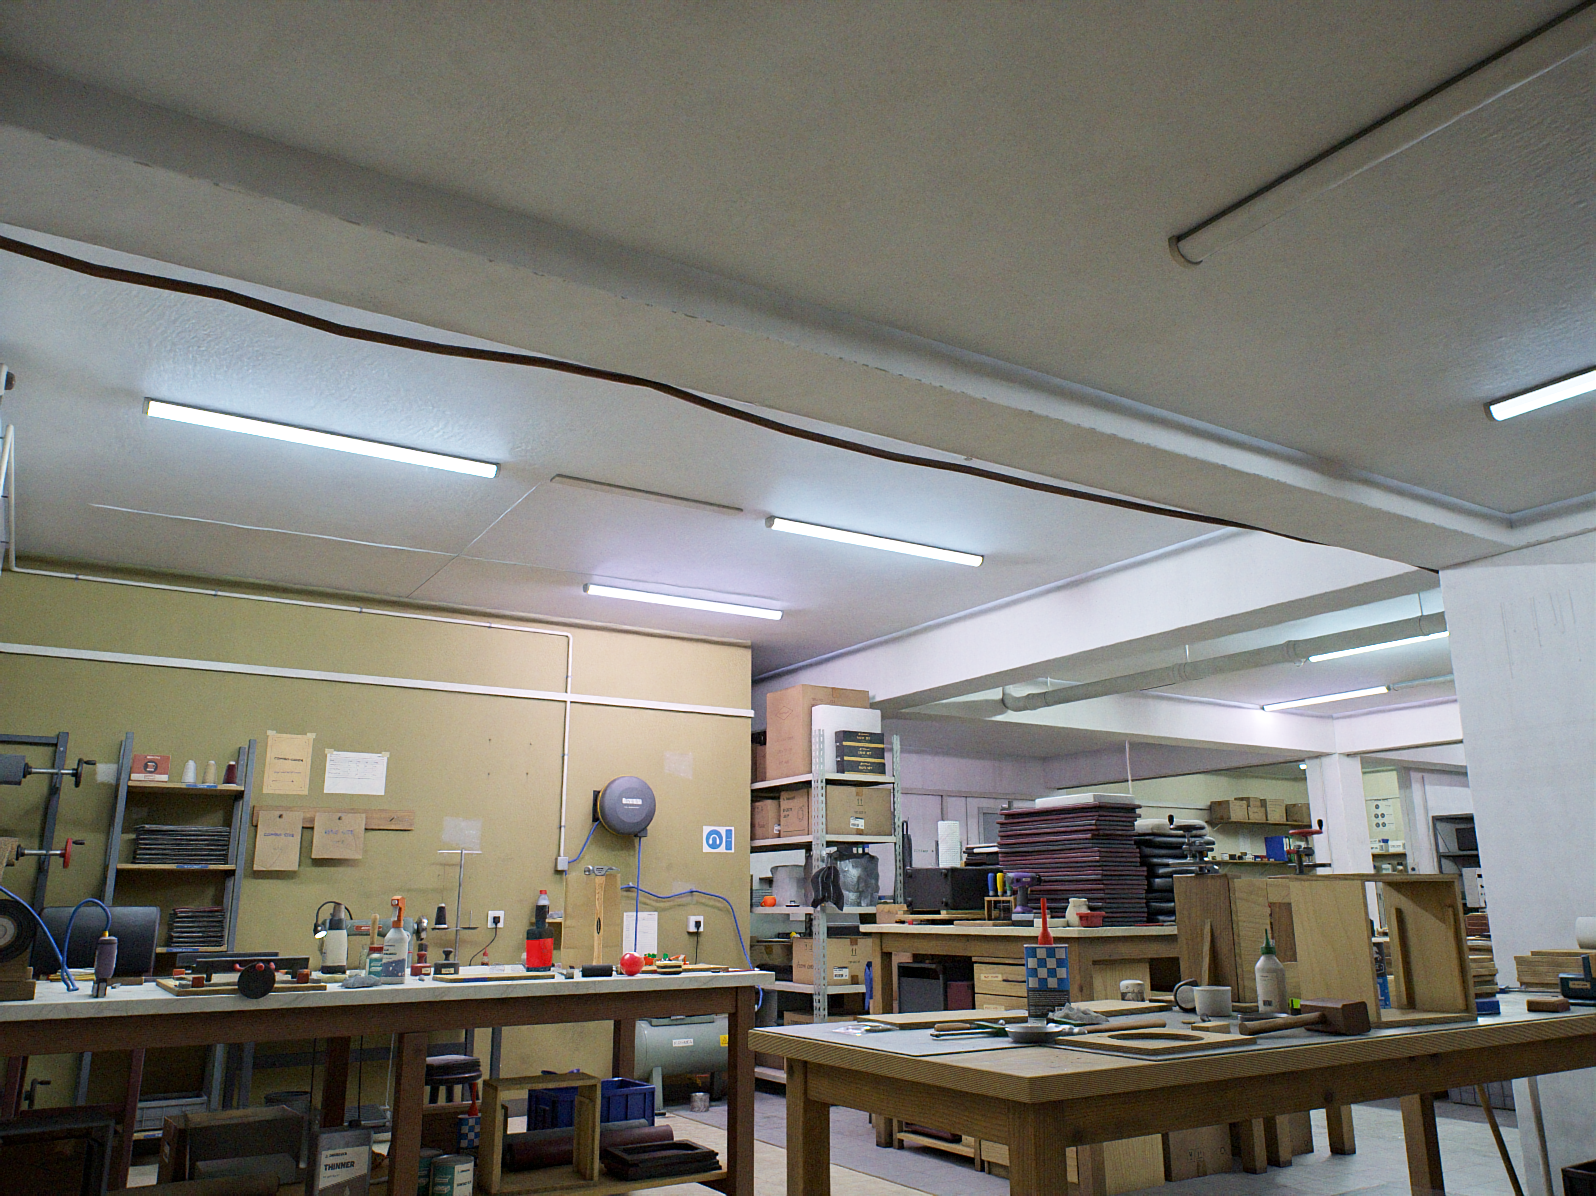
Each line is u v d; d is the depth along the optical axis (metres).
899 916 5.584
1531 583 4.316
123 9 1.865
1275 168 2.292
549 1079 3.915
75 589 5.712
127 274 2.326
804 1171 2.498
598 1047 6.591
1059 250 2.574
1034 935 4.726
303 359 3.693
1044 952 2.822
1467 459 3.816
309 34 1.921
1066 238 2.528
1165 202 2.401
